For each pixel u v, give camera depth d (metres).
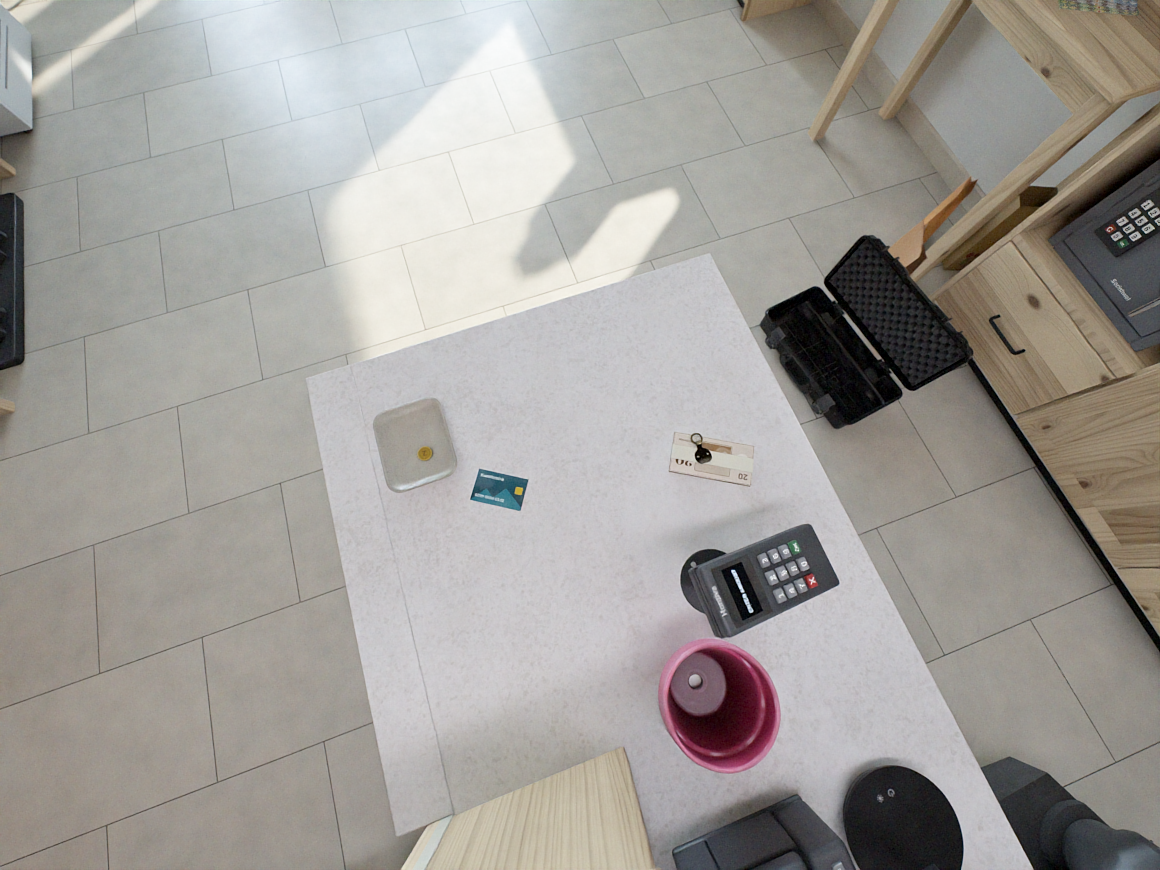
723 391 0.793
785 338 1.560
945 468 1.516
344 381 0.801
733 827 0.594
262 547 1.451
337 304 1.707
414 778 0.628
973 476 1.508
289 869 1.209
